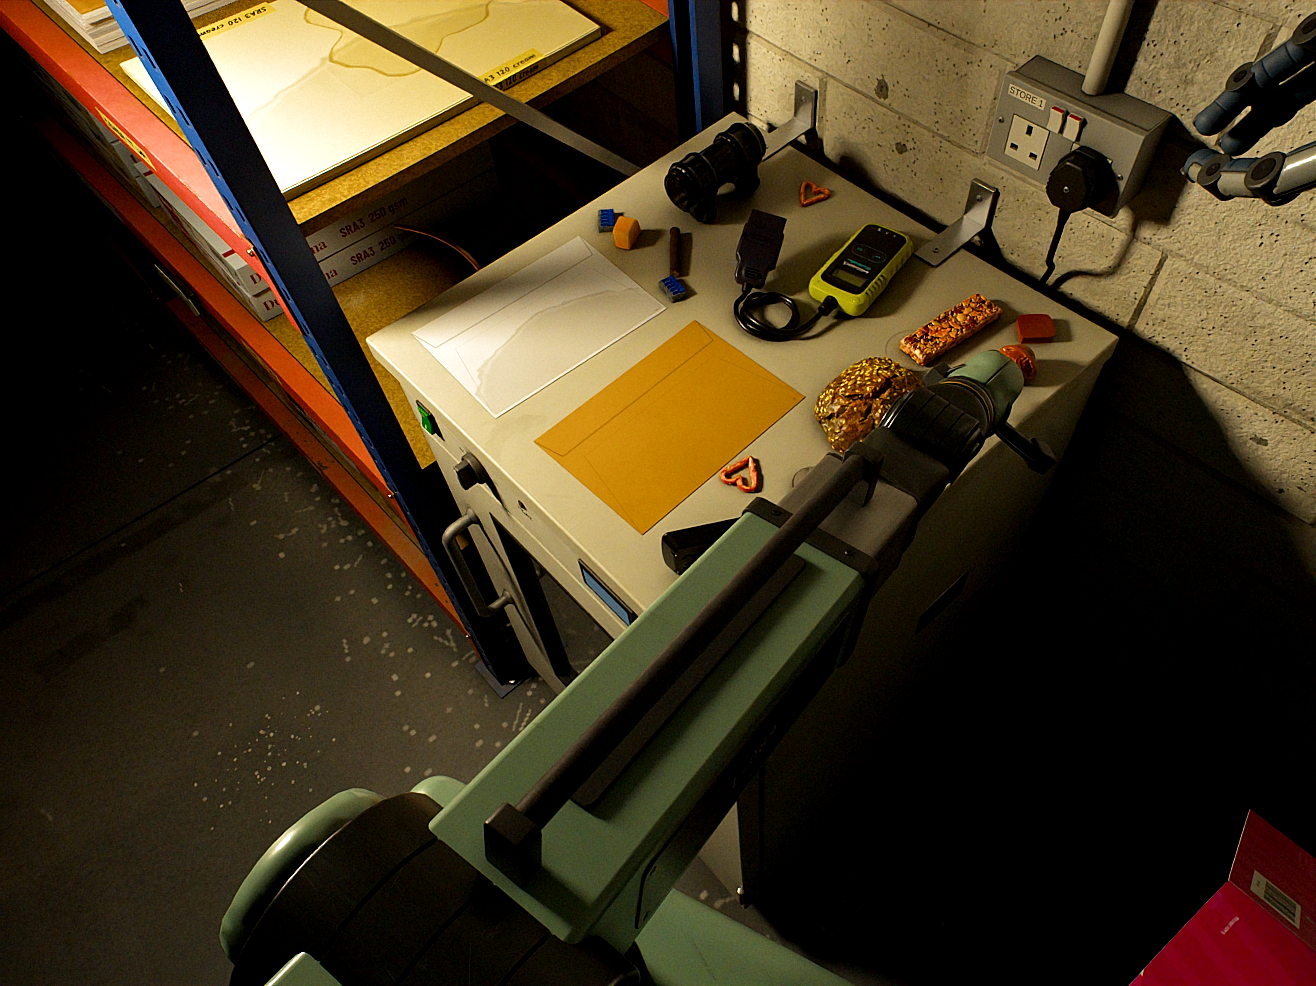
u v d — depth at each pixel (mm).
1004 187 1079
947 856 1621
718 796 486
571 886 412
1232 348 990
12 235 2616
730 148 1129
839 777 1415
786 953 546
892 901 1587
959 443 692
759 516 585
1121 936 1550
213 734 1813
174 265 1665
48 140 1863
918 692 1456
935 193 1158
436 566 1500
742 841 1223
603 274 1117
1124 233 1009
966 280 1080
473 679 1842
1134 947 1542
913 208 1199
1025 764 1700
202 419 2243
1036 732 1731
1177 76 877
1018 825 1645
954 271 1089
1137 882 1592
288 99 1153
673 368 1029
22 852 1721
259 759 1781
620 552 902
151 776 1777
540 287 1109
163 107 1163
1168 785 1538
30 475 2174
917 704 1507
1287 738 1276
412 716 1808
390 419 1225
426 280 1624
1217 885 1587
